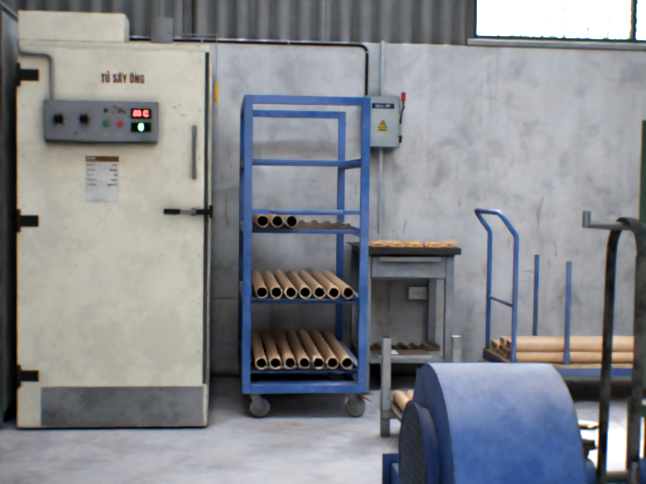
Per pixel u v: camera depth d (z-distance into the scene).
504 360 5.699
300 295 5.133
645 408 2.068
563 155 6.413
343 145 6.096
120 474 4.138
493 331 6.431
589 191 6.441
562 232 6.439
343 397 5.709
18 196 4.784
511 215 6.402
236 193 6.232
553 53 6.372
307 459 4.405
